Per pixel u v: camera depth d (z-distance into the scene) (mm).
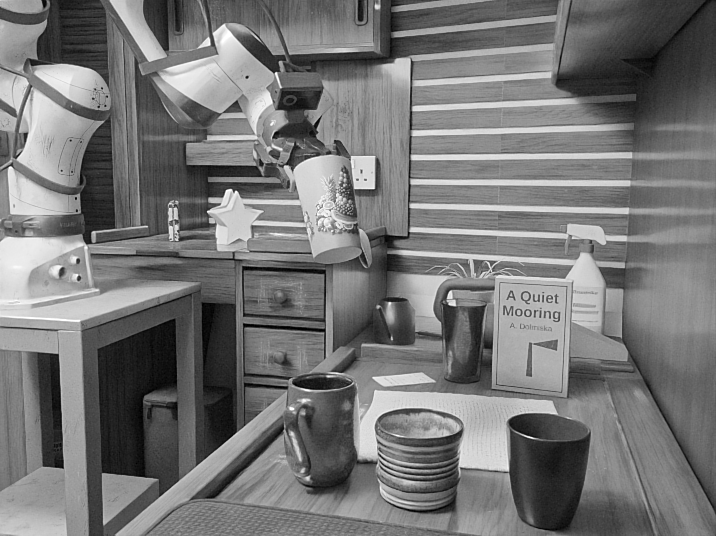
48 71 1109
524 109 1682
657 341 1167
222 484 808
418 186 1831
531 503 709
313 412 780
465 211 1779
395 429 819
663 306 1127
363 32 1717
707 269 854
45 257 1121
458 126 1763
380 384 1211
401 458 742
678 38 1112
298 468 784
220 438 1734
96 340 1026
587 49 1246
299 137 1028
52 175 1144
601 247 1637
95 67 1766
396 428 820
